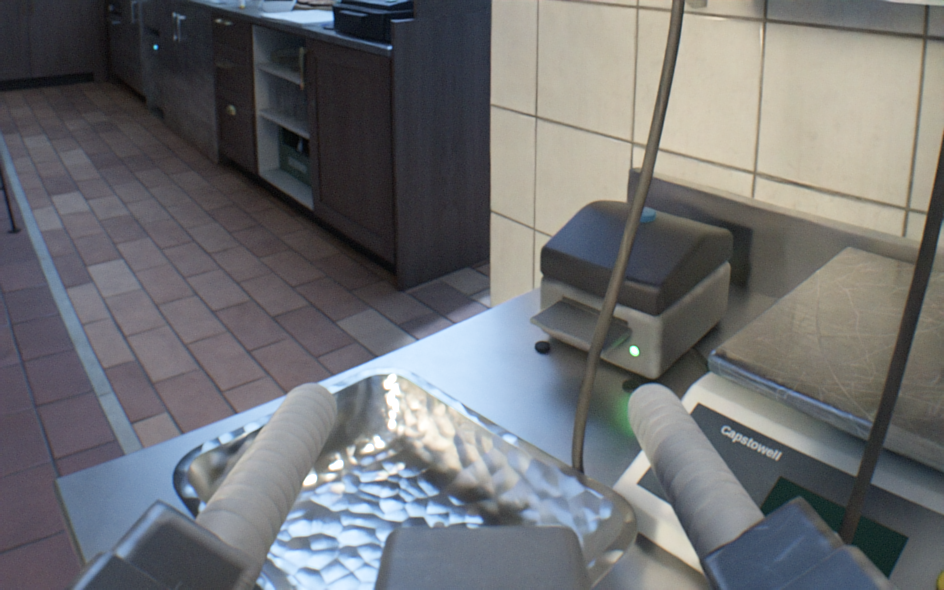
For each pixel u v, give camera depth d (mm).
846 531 255
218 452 358
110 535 319
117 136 3927
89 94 4915
